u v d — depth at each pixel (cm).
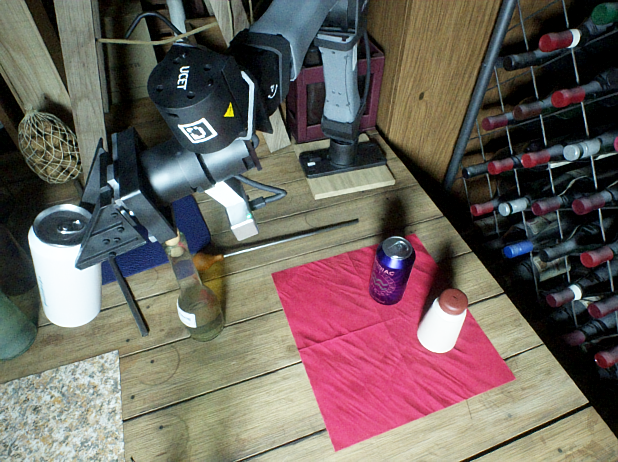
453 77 97.4
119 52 100.3
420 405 56.8
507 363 61.0
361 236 77.7
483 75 92.7
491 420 55.6
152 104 108.2
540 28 95.5
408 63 90.1
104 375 59.2
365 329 64.6
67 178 85.4
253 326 64.9
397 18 86.6
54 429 54.1
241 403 56.9
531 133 116.2
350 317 66.0
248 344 62.8
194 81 30.7
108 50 99.0
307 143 94.8
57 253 38.7
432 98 99.9
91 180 41.2
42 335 63.4
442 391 58.1
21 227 78.5
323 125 78.8
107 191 34.9
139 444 53.1
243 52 40.1
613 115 92.2
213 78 30.6
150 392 57.7
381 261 60.0
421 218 81.0
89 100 71.9
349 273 71.8
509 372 60.0
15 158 91.0
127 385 58.3
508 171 101.0
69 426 54.4
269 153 94.5
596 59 82.2
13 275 65.0
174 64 31.7
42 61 82.8
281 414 55.9
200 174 37.5
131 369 59.9
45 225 39.4
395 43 89.9
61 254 38.8
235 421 55.3
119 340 63.0
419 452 52.9
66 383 58.3
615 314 78.4
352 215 81.4
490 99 107.0
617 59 84.9
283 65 41.0
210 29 96.4
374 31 97.4
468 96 103.6
